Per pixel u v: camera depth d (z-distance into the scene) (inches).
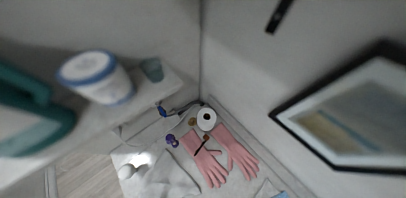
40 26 7.42
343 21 6.53
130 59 12.77
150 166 21.23
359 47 6.58
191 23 14.88
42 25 7.44
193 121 25.82
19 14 6.67
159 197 17.47
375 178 9.50
